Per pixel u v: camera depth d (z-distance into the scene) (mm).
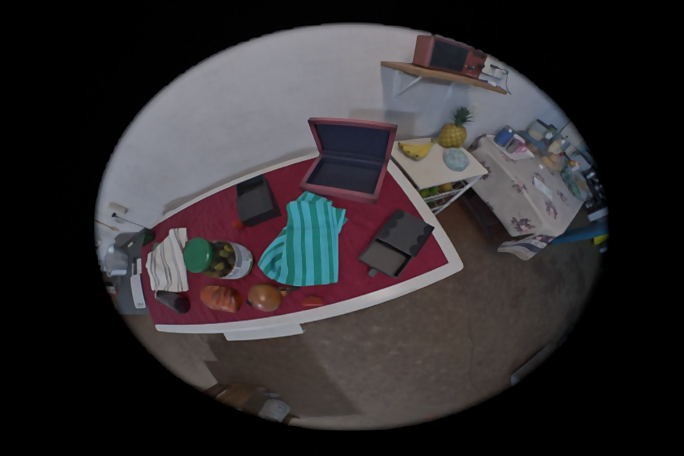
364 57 245
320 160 462
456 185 1537
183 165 407
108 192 217
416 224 365
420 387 786
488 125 670
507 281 1144
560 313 855
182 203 582
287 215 439
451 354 925
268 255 364
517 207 672
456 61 179
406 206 440
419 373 869
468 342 956
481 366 805
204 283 366
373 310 1138
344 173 472
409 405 669
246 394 580
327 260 390
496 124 660
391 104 475
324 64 254
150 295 331
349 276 377
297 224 417
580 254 1115
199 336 974
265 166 626
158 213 535
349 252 398
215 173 533
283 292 334
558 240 783
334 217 417
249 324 328
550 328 805
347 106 450
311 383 850
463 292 1149
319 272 379
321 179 466
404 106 494
